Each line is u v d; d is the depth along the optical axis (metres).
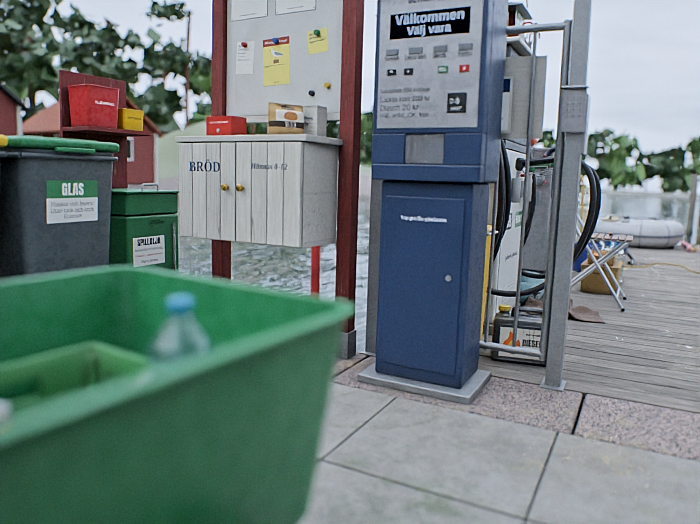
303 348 0.707
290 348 0.682
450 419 1.883
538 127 2.156
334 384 2.179
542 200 4.706
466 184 1.970
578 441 1.736
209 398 0.574
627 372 2.395
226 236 2.359
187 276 0.995
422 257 2.075
